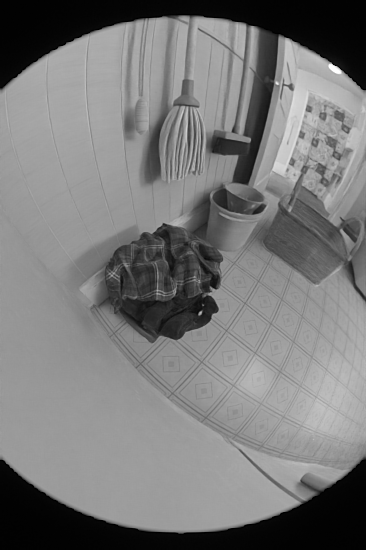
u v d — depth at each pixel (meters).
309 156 1.404
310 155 1.376
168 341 0.486
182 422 0.213
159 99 0.197
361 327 0.476
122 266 0.292
